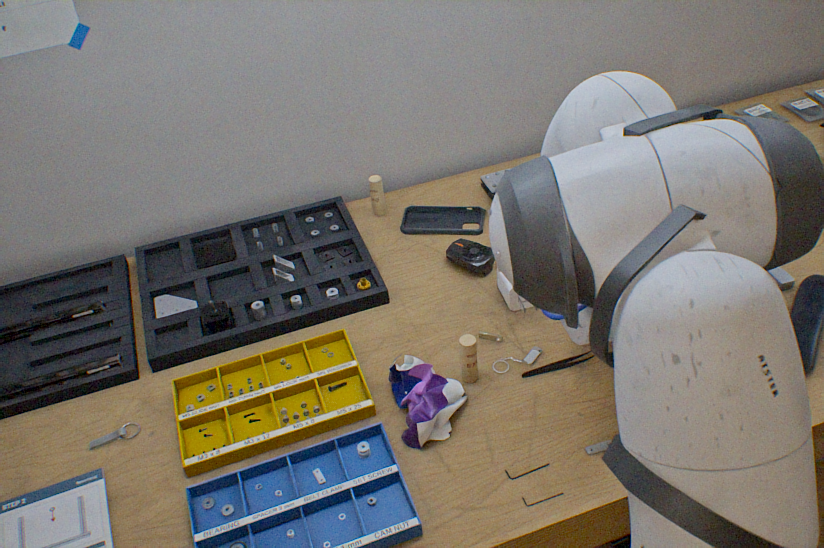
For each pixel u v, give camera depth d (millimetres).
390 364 1184
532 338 1208
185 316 1254
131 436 1107
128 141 1325
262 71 1333
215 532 957
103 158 1327
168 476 1055
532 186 501
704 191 482
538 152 1644
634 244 480
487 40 1447
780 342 430
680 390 430
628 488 457
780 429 428
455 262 1333
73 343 1232
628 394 459
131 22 1215
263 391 1128
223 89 1328
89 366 1183
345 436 1058
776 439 428
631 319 450
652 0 1522
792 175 484
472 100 1512
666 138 506
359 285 1300
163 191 1400
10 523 1003
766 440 426
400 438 1077
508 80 1514
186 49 1268
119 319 1268
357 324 1257
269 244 1410
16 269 1390
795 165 485
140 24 1221
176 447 1092
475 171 1582
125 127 1309
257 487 1028
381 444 1068
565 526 978
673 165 489
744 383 421
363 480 1000
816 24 1704
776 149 489
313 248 1372
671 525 454
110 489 1045
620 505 995
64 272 1372
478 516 978
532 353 1177
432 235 1427
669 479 447
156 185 1389
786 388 430
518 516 975
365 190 1548
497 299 1282
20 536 987
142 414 1142
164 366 1203
